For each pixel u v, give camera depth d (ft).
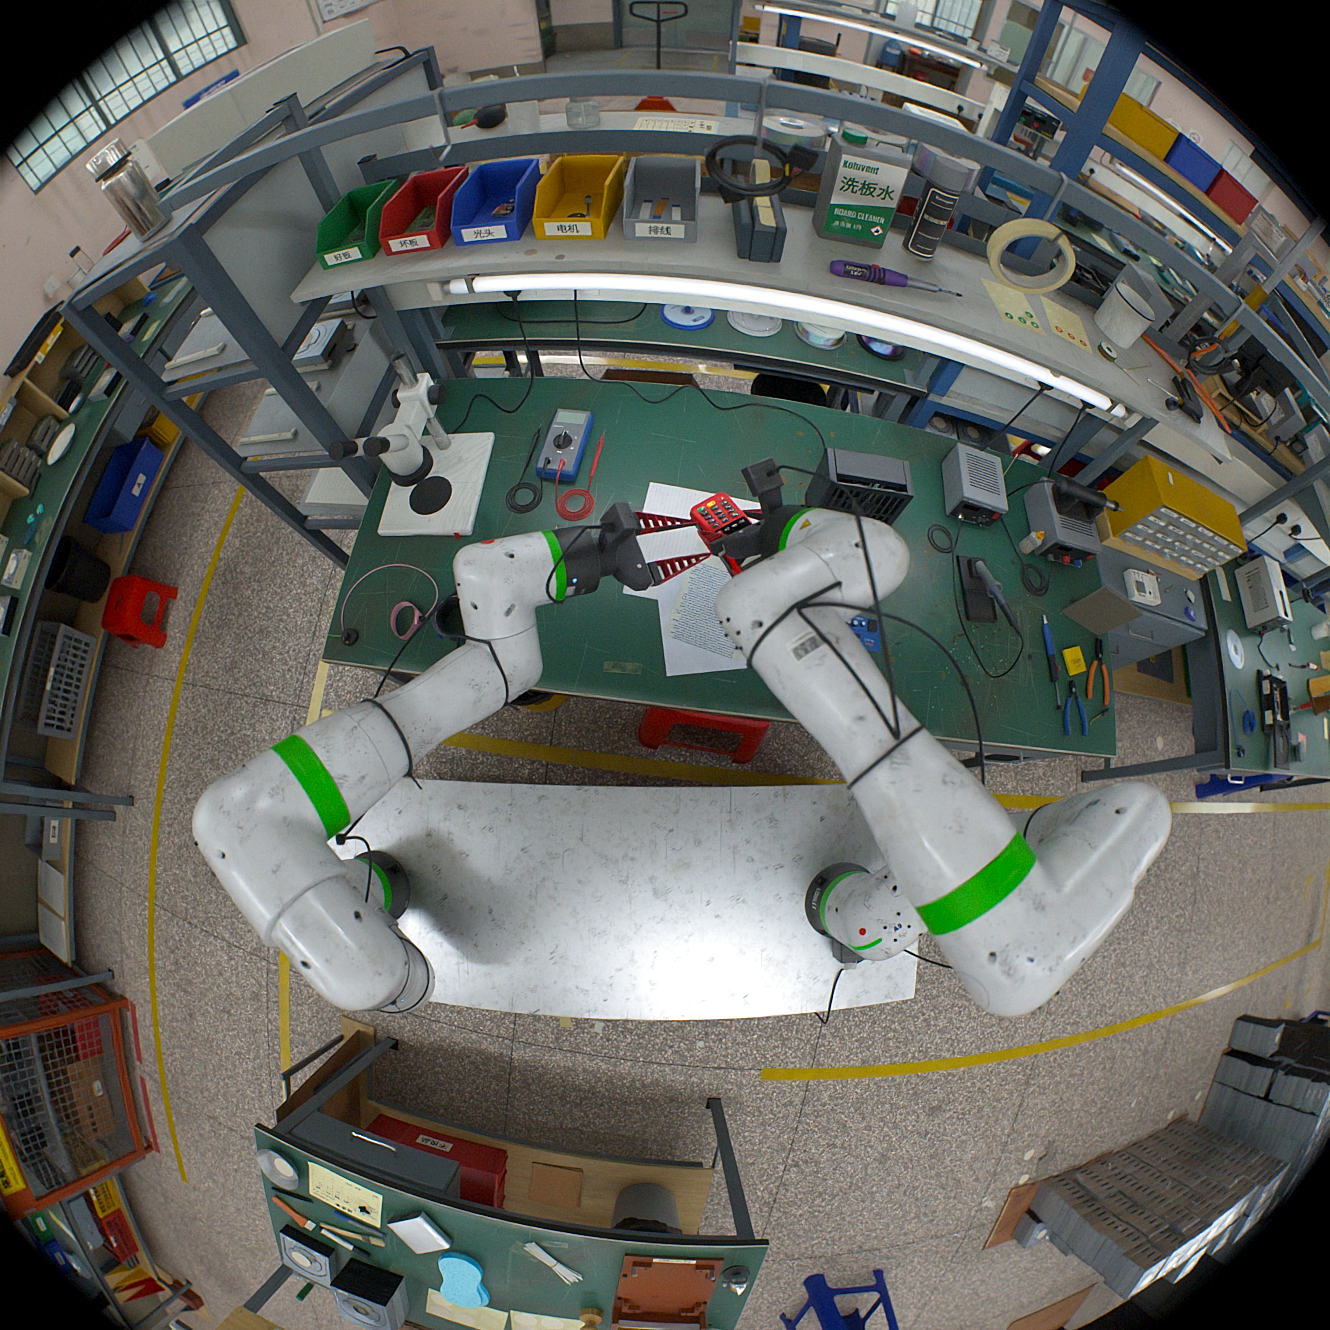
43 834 4.339
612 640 3.213
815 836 3.200
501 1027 4.877
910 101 5.093
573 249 1.880
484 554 2.179
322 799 1.592
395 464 2.824
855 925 2.377
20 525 3.637
